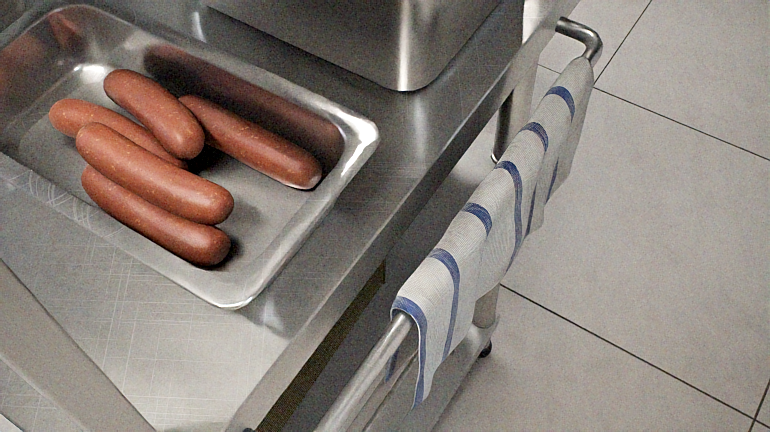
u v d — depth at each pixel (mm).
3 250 570
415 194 598
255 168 583
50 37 633
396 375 1112
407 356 679
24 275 557
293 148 573
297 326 526
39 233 578
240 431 510
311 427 792
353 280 566
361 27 586
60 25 635
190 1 720
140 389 504
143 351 519
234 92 591
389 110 633
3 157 537
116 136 559
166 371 511
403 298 563
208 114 590
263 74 572
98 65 665
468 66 658
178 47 594
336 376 822
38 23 619
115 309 538
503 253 681
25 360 319
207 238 531
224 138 582
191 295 542
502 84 665
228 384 504
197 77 606
